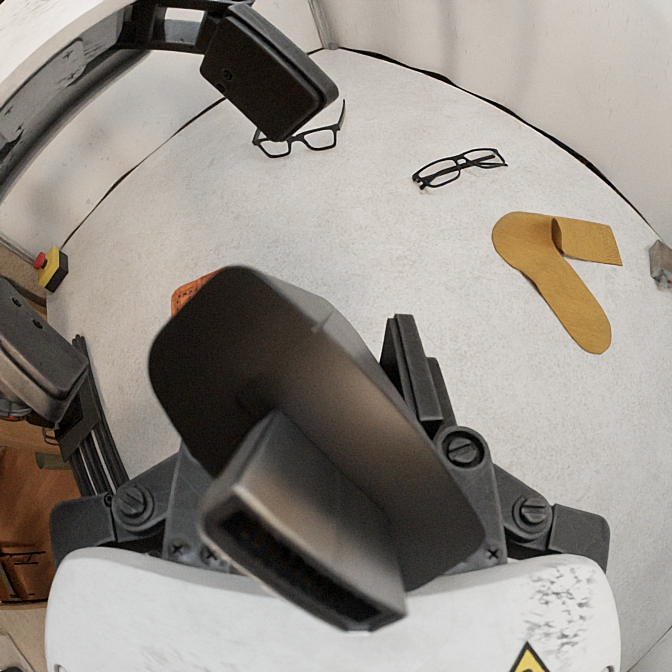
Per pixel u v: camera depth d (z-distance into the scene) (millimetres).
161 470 57
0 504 1524
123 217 513
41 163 376
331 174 422
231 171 472
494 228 345
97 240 516
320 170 429
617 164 300
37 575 1210
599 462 246
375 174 407
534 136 385
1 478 1599
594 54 185
